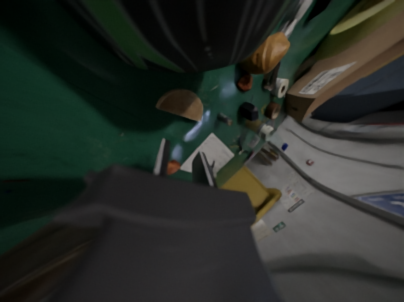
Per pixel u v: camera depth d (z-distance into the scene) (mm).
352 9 328
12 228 269
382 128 1297
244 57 77
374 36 359
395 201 1142
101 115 186
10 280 118
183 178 540
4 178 190
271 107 448
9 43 120
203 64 78
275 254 1608
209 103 317
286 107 574
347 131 1381
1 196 209
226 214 52
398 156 1329
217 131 424
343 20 327
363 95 1250
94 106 166
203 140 421
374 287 1249
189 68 87
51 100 142
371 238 1269
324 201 1438
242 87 306
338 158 1480
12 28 117
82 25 58
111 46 57
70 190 253
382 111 1353
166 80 215
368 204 1184
